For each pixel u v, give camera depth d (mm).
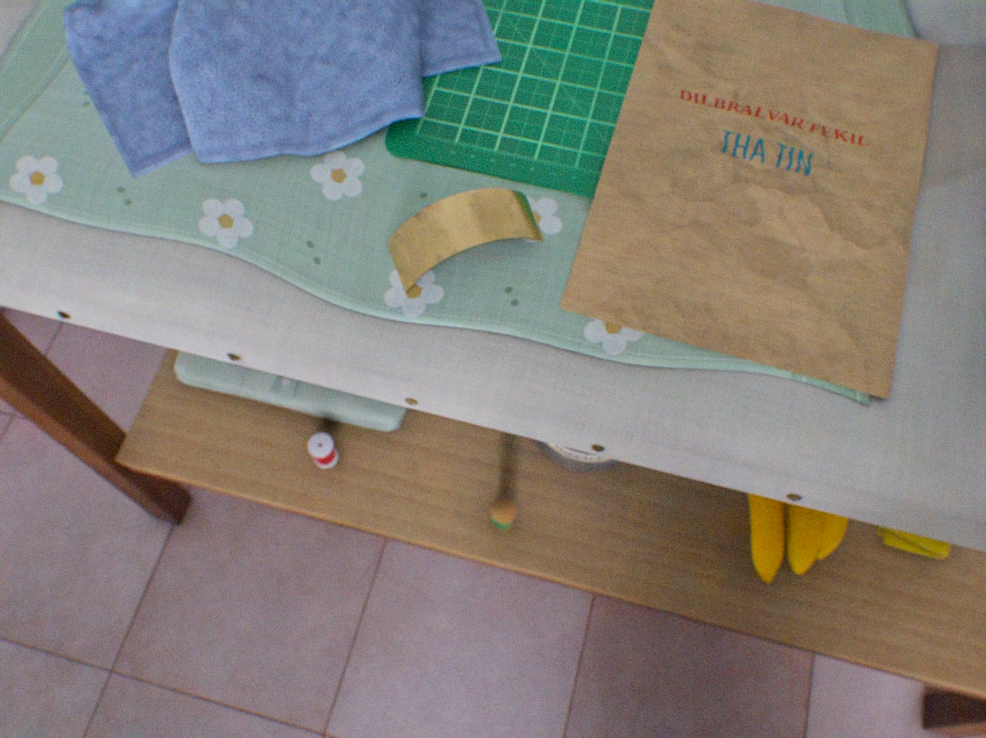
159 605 1219
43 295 514
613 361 487
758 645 1193
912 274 509
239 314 502
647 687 1172
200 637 1201
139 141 544
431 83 564
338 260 512
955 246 517
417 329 496
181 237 519
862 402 474
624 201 524
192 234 520
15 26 593
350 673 1181
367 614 1213
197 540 1257
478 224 489
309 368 504
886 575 969
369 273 509
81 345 1387
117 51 575
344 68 541
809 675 1177
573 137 545
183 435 1042
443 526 994
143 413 1053
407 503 1006
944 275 508
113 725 1155
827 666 1182
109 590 1228
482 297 501
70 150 547
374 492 1011
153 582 1233
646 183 529
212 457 1030
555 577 970
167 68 569
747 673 1179
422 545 1015
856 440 467
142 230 521
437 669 1183
